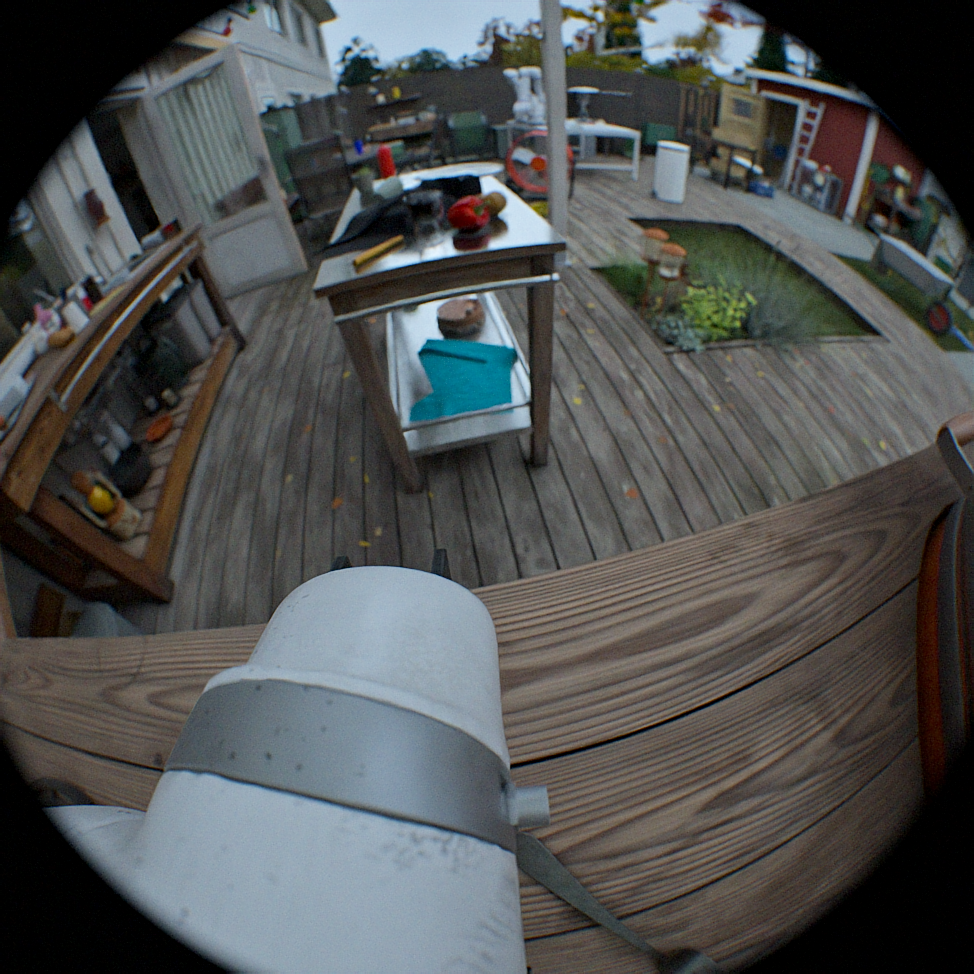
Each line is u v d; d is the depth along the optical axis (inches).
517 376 54.45
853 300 85.79
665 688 8.23
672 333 75.28
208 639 9.75
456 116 175.56
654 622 9.22
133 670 9.04
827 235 127.57
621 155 210.53
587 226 112.03
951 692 4.83
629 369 67.30
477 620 4.11
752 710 7.48
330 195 95.63
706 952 3.82
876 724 6.18
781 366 66.15
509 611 9.82
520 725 8.17
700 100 173.98
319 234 129.62
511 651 9.22
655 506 50.99
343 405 68.25
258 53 103.91
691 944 4.10
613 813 6.68
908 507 9.71
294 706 2.09
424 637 3.48
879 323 78.34
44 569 33.87
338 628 3.39
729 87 155.91
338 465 60.13
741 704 7.63
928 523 9.14
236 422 70.24
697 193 148.29
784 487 50.28
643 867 5.74
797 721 7.00
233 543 53.45
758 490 50.62
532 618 9.66
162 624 45.99
